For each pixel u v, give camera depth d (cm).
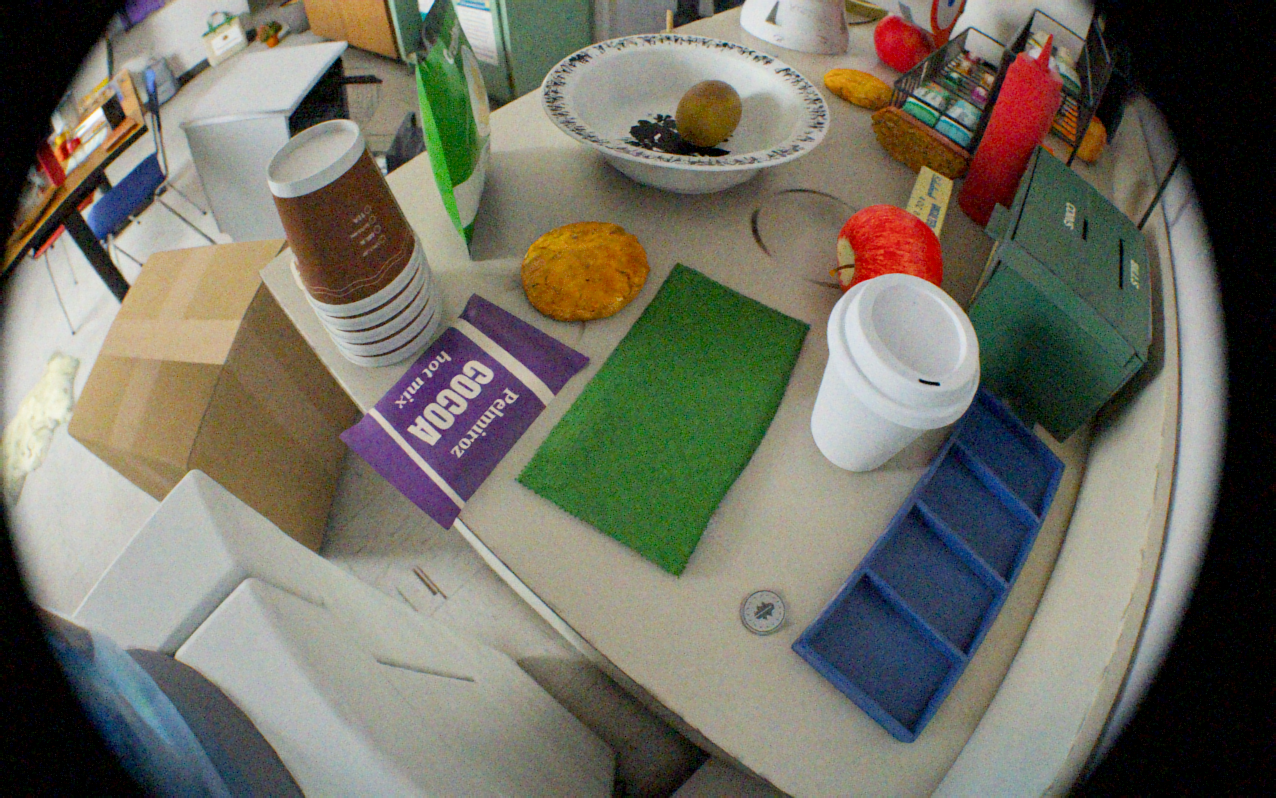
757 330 34.8
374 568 115.6
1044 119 30.0
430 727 26.7
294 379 105.4
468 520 29.4
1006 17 60.3
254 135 119.9
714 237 39.9
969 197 41.0
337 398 124.5
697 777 79.9
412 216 42.1
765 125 44.2
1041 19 54.7
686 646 25.8
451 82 28.9
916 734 20.8
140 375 81.7
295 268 39.5
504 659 92.1
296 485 107.2
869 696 23.3
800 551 28.1
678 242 39.6
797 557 27.9
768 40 58.9
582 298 35.2
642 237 39.9
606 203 41.9
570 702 101.1
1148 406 22.5
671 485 29.7
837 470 30.4
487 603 112.2
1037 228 26.0
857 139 47.5
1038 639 22.0
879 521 28.7
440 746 24.8
